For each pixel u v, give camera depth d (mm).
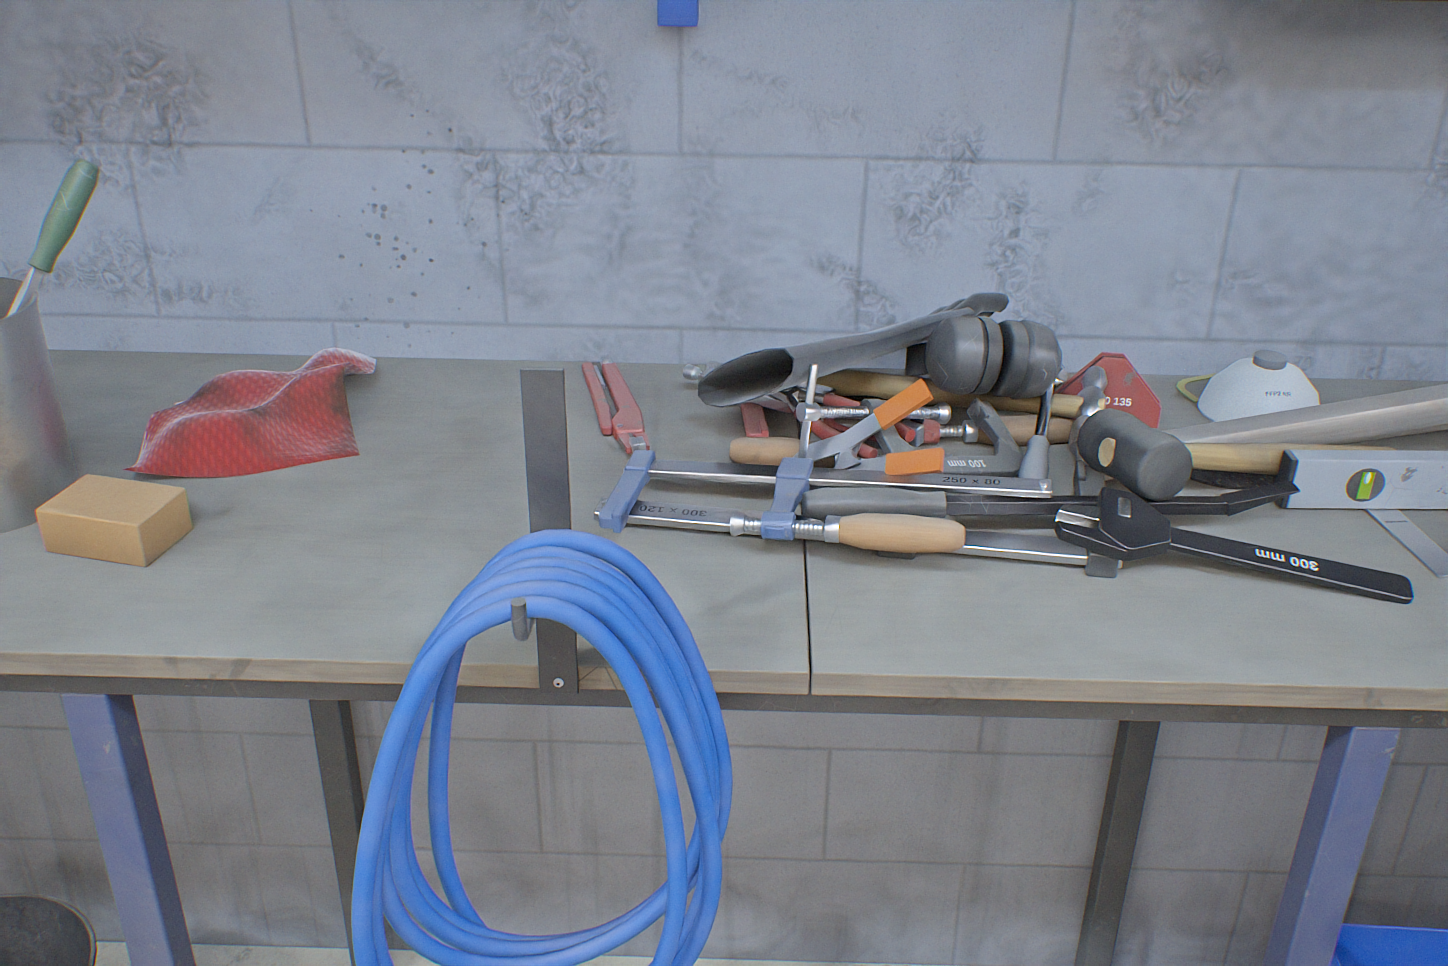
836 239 1502
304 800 1897
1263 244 1494
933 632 1093
